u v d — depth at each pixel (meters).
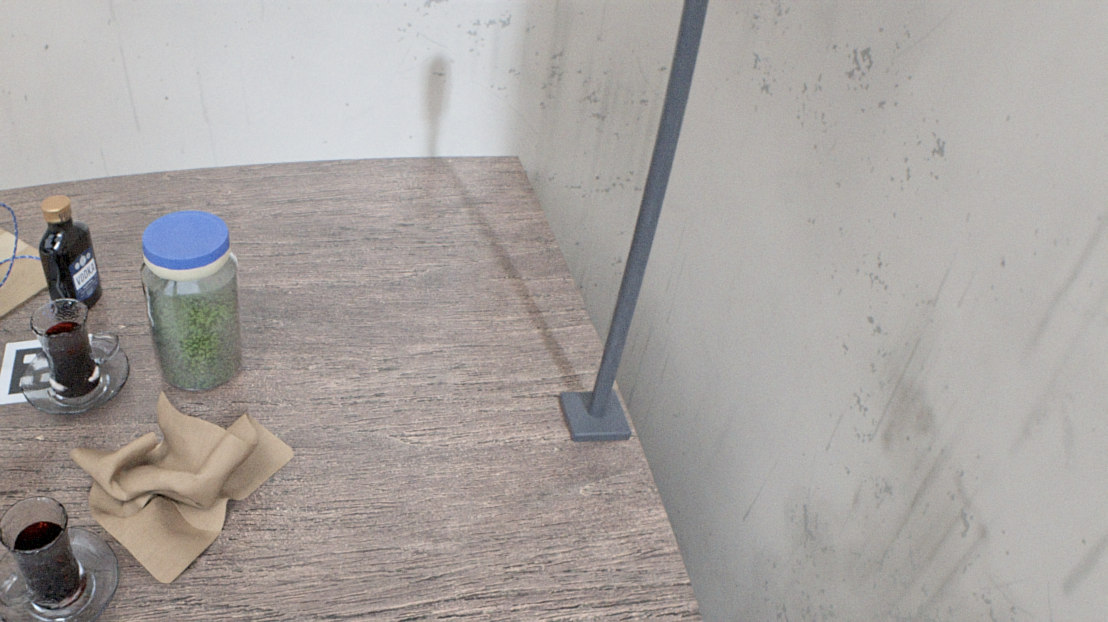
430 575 0.814
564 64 1.125
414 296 1.029
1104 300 0.494
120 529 0.813
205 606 0.802
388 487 0.871
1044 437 0.583
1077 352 0.531
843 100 0.781
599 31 1.081
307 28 1.080
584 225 1.350
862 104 0.749
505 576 0.811
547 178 1.280
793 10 0.826
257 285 1.047
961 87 0.597
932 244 0.691
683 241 1.242
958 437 0.698
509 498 0.860
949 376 0.700
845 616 0.918
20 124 1.162
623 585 0.802
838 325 0.877
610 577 0.807
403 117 1.195
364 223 1.114
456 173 1.180
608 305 1.483
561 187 1.293
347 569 0.820
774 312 1.013
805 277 0.929
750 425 1.110
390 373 0.958
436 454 0.893
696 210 1.183
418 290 1.035
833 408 0.909
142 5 1.037
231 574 0.820
